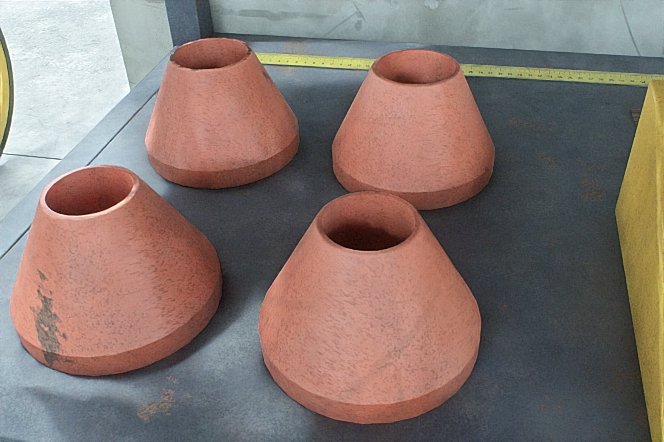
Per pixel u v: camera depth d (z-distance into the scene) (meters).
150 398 0.394
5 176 0.961
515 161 0.578
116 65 1.247
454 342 0.376
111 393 0.398
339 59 0.751
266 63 0.751
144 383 0.403
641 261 0.418
